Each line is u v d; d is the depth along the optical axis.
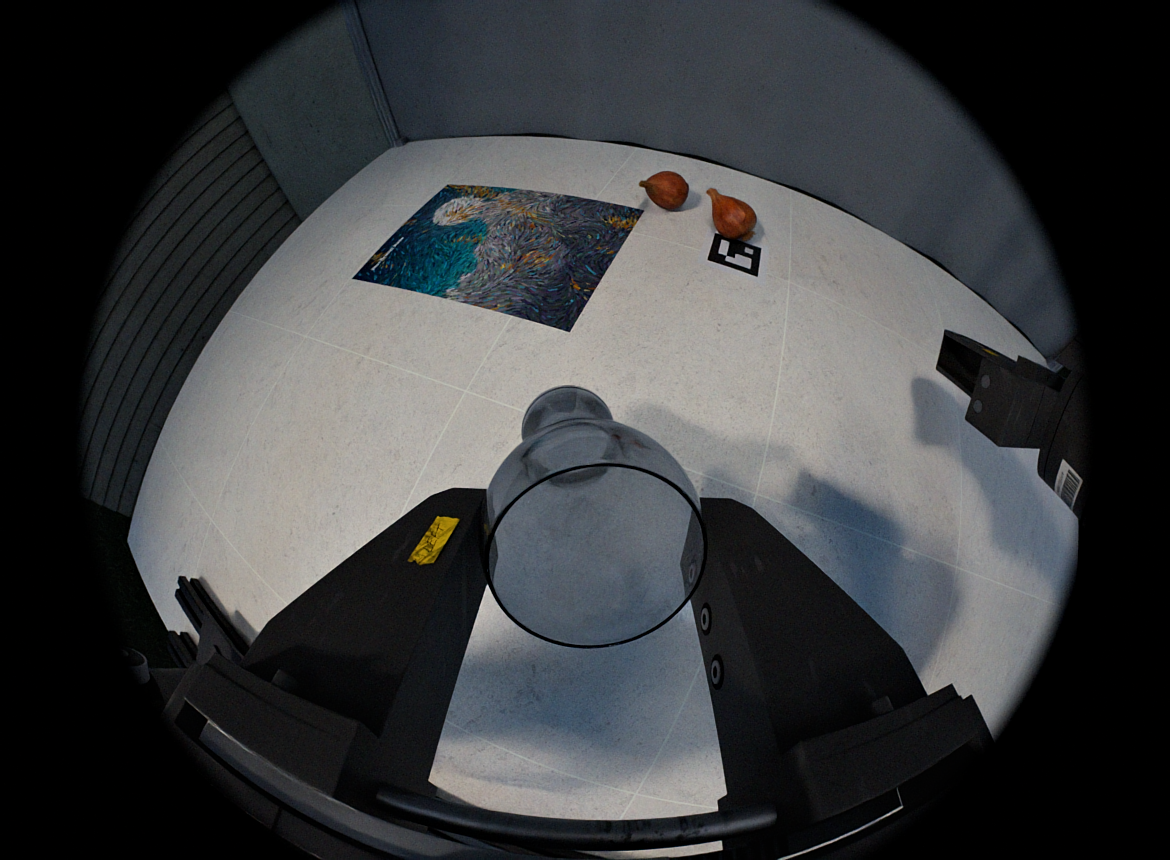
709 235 0.367
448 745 0.198
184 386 0.344
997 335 0.319
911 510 0.243
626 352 0.309
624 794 0.180
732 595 0.066
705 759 0.188
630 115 0.423
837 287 0.338
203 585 0.237
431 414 0.296
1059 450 0.058
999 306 0.331
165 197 0.556
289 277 0.397
